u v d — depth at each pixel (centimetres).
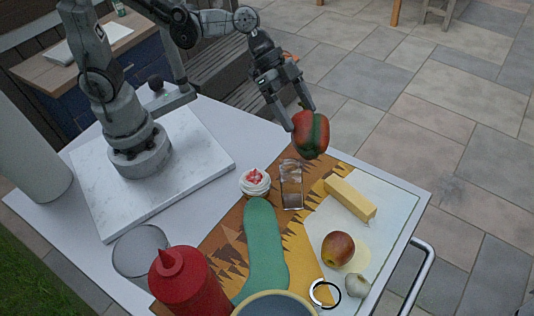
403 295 153.8
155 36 139.0
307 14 291.9
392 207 66.7
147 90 88.7
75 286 157.0
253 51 50.2
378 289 58.3
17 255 165.0
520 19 292.9
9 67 122.4
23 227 175.8
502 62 253.0
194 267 38.7
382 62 248.6
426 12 272.5
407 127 209.9
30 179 63.0
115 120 58.4
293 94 218.8
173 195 66.8
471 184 186.4
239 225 65.0
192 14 46.6
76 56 49.0
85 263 61.3
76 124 128.0
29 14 119.1
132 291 58.4
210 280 41.2
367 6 300.6
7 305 150.7
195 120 78.4
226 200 68.2
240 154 74.6
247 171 65.9
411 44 263.9
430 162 194.6
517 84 237.7
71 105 121.3
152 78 84.2
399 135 206.0
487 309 149.5
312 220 65.2
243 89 201.6
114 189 68.1
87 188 68.6
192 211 66.9
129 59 133.7
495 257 162.9
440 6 269.2
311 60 250.1
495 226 172.1
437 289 154.9
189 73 180.9
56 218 66.9
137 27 133.3
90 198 67.1
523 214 176.0
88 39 47.2
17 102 129.7
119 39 127.9
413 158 196.1
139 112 61.6
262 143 76.2
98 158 73.1
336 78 237.2
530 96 230.7
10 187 191.6
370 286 55.9
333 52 256.1
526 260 161.8
